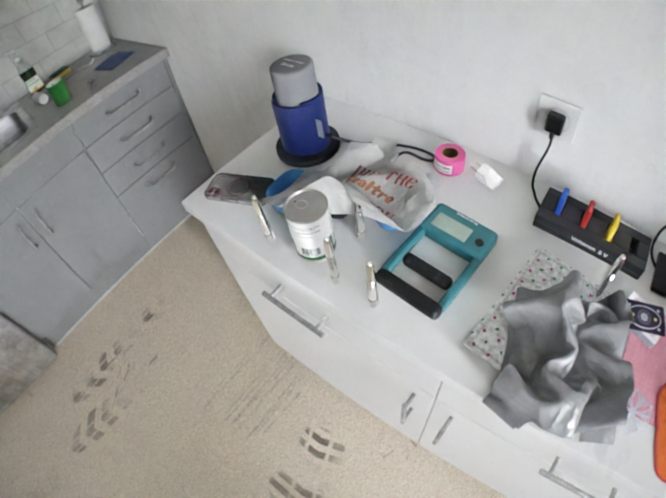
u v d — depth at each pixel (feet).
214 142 5.721
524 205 2.462
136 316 5.621
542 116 2.223
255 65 3.768
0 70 4.282
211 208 2.732
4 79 4.375
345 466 4.120
